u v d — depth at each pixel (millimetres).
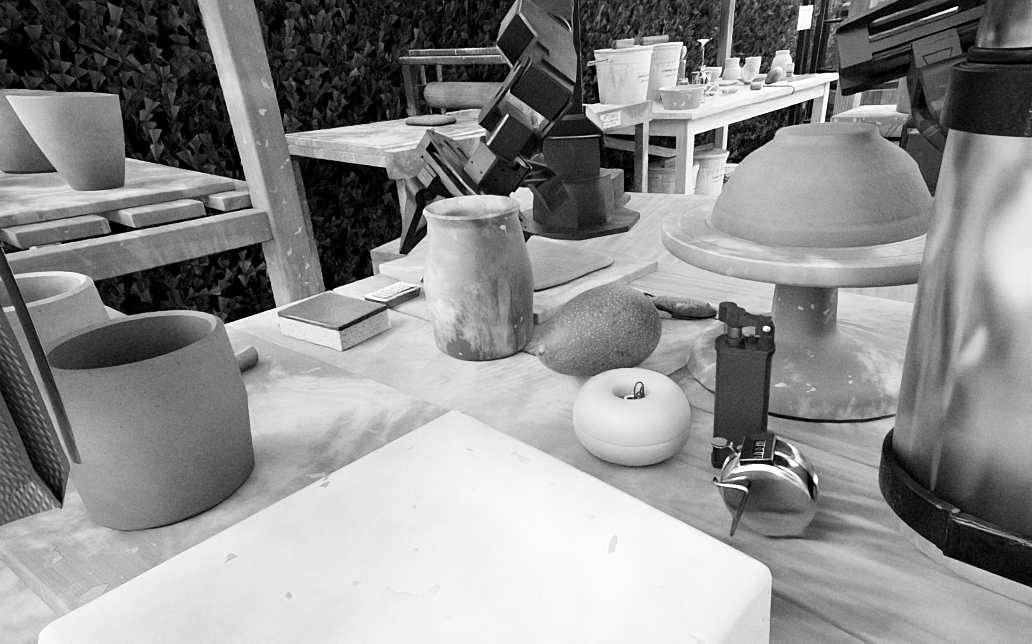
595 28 3641
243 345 585
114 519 364
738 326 371
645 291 622
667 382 418
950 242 293
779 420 452
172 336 405
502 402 491
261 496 388
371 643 281
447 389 515
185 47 2192
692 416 461
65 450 350
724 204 463
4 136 901
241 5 756
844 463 407
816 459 411
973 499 310
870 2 2216
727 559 276
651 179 3366
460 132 2107
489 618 288
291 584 302
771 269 399
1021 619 309
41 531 379
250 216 811
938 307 304
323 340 597
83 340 381
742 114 3289
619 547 290
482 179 626
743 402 384
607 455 400
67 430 236
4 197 787
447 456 354
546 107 602
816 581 326
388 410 467
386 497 338
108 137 798
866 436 432
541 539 316
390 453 357
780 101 3567
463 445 359
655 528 293
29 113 765
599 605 282
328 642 284
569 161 1086
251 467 403
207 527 368
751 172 447
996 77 262
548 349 483
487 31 3122
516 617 287
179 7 2186
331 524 320
